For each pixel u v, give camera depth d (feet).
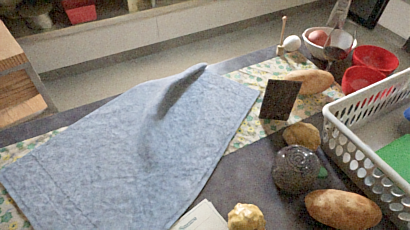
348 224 1.437
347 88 2.098
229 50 8.248
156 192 1.656
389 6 8.464
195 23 8.016
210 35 8.594
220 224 1.546
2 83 2.786
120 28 7.010
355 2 9.959
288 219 1.584
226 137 1.944
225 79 2.354
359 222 1.429
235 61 2.548
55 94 6.800
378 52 2.452
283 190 1.704
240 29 9.015
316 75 2.110
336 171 1.805
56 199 1.605
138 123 1.998
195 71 2.351
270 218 1.585
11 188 1.641
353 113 1.859
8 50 2.636
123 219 1.544
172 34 7.897
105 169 1.746
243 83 2.345
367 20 9.051
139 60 7.795
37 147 1.839
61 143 1.866
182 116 2.061
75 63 7.084
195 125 2.007
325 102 2.223
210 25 8.332
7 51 2.625
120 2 7.183
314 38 2.491
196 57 7.970
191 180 1.716
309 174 1.536
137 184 1.684
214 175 1.758
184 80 2.333
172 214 1.570
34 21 6.026
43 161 1.770
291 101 1.902
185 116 2.062
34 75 2.874
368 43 8.727
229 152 1.874
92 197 1.620
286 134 1.818
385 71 2.213
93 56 7.190
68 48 6.724
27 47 6.255
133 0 6.790
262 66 2.507
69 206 1.580
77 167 1.748
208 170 1.766
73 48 6.784
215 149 1.873
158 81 2.307
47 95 3.109
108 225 1.520
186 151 1.855
